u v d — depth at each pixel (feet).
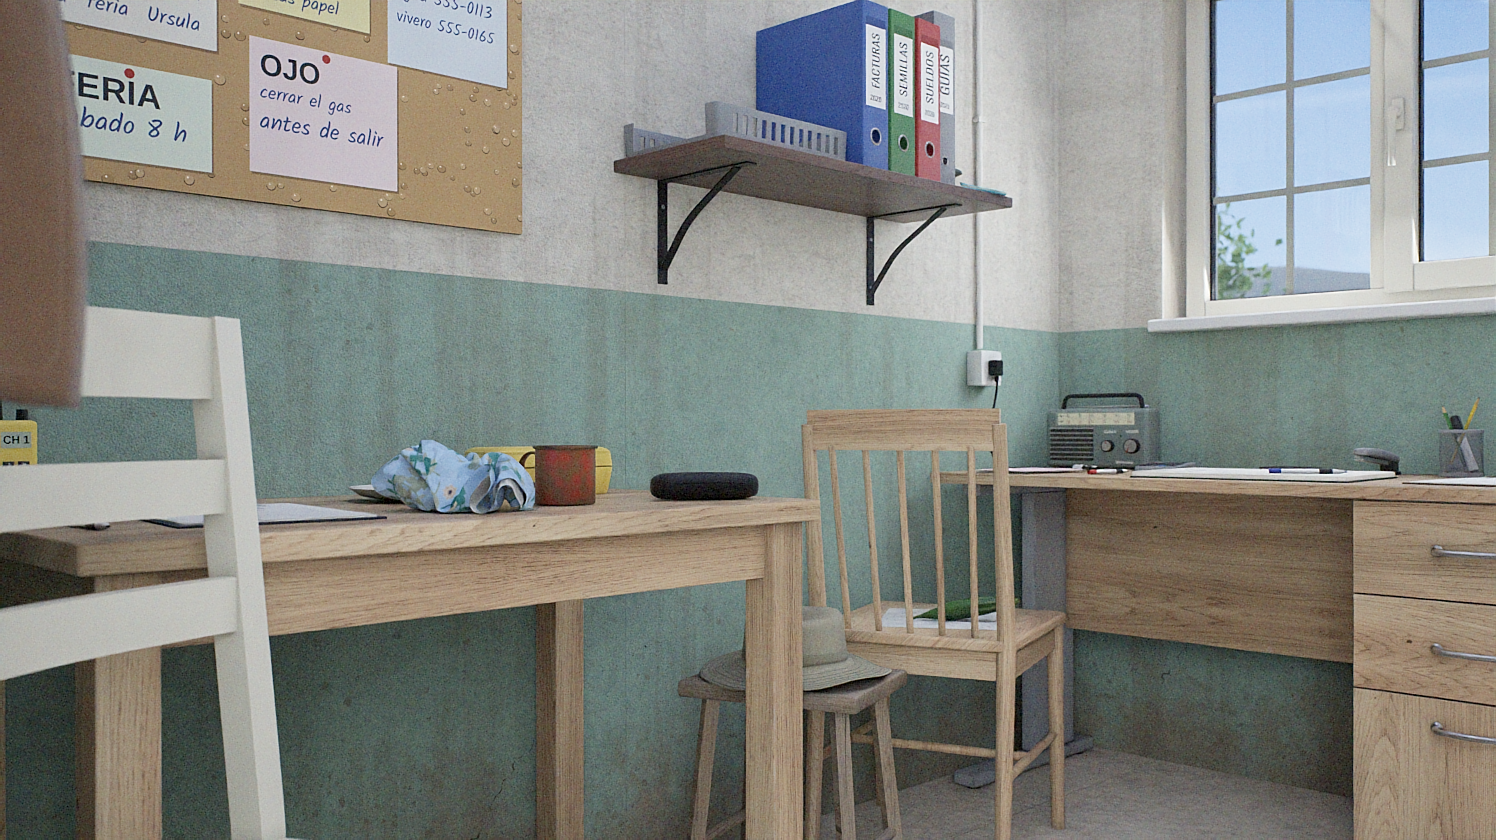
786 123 7.571
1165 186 10.619
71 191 2.075
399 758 6.774
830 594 9.174
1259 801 9.441
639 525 5.280
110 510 3.557
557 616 7.162
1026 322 10.935
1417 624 7.357
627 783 7.863
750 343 8.606
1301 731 9.783
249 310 6.206
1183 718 10.466
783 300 8.830
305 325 6.406
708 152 7.210
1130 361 10.794
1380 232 9.564
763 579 5.985
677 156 7.347
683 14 8.180
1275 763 9.927
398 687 6.769
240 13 6.126
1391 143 9.286
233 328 4.020
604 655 7.736
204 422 3.959
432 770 6.912
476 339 7.103
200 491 3.848
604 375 7.734
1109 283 10.931
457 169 6.964
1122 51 10.837
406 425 6.801
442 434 6.953
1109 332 10.933
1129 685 10.810
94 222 5.713
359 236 6.610
